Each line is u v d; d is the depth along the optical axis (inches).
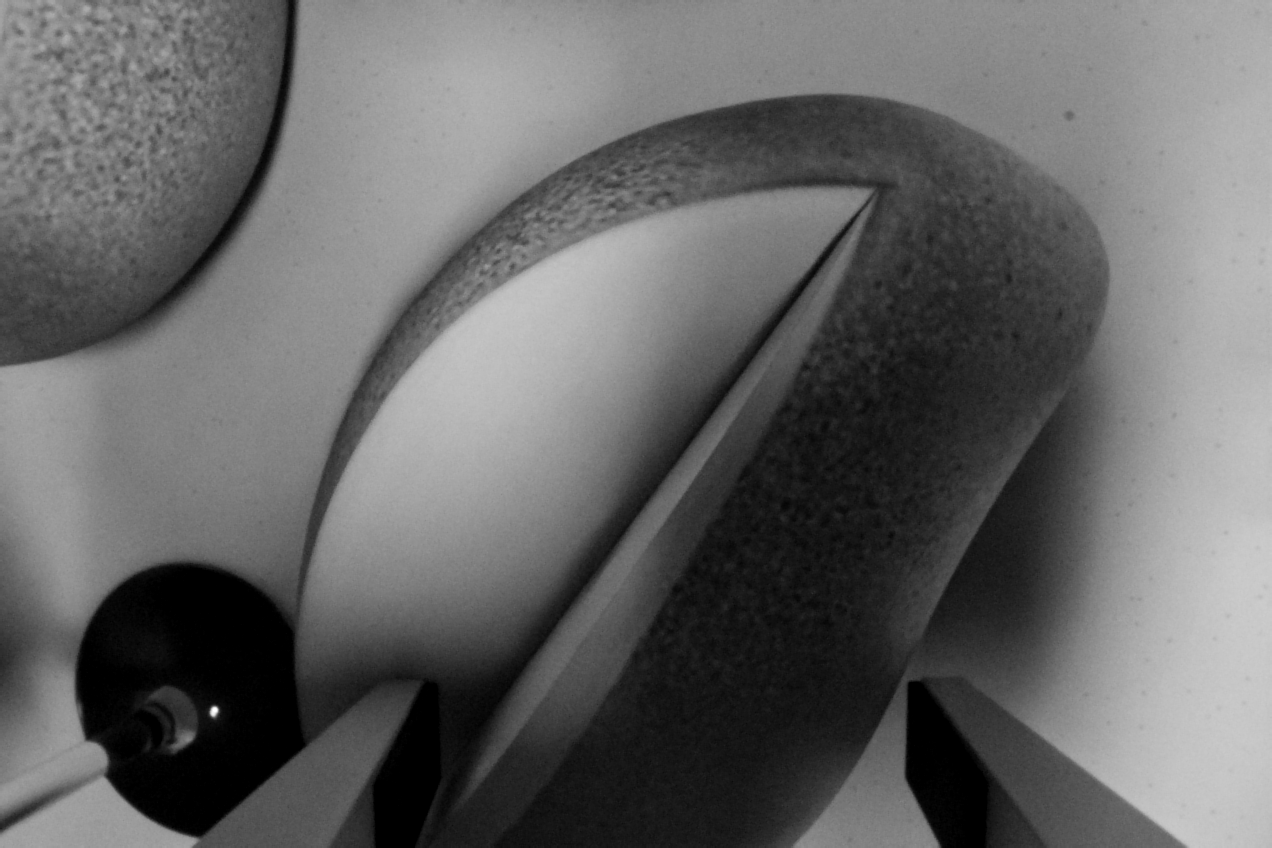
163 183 6.74
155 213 6.84
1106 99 7.06
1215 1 6.85
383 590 6.19
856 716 5.68
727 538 4.97
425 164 8.28
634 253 5.28
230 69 6.81
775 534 5.00
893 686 5.93
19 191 6.31
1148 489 7.24
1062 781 5.04
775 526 4.99
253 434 8.90
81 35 6.05
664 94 7.77
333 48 8.36
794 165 5.23
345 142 8.42
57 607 9.57
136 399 9.14
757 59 7.58
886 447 5.04
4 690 9.82
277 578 8.98
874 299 5.00
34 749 9.80
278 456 8.86
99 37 6.10
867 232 5.07
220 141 6.95
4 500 9.59
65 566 9.50
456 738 6.75
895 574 5.32
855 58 7.42
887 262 5.05
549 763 5.16
